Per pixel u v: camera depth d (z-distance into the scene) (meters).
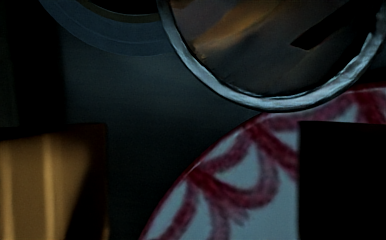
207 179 0.443
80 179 0.090
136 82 0.476
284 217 0.435
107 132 0.488
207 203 0.447
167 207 0.454
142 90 0.475
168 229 0.457
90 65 0.485
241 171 0.436
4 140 0.070
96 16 0.425
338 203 0.083
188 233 0.454
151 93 0.473
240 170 0.437
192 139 0.468
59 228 0.084
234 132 0.433
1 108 0.489
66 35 0.488
